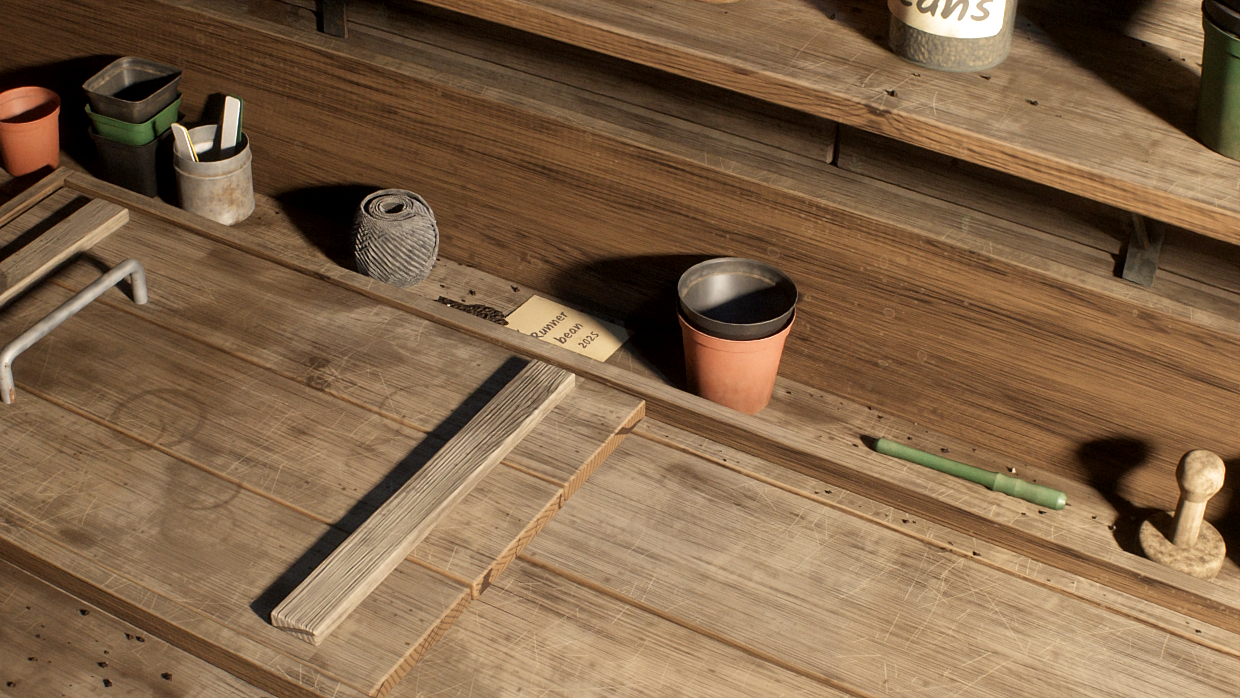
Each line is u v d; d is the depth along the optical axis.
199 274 1.610
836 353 1.520
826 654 1.302
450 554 1.340
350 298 1.587
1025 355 1.429
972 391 1.471
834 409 1.521
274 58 1.662
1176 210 1.115
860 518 1.424
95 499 1.372
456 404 1.478
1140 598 1.353
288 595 1.281
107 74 1.717
